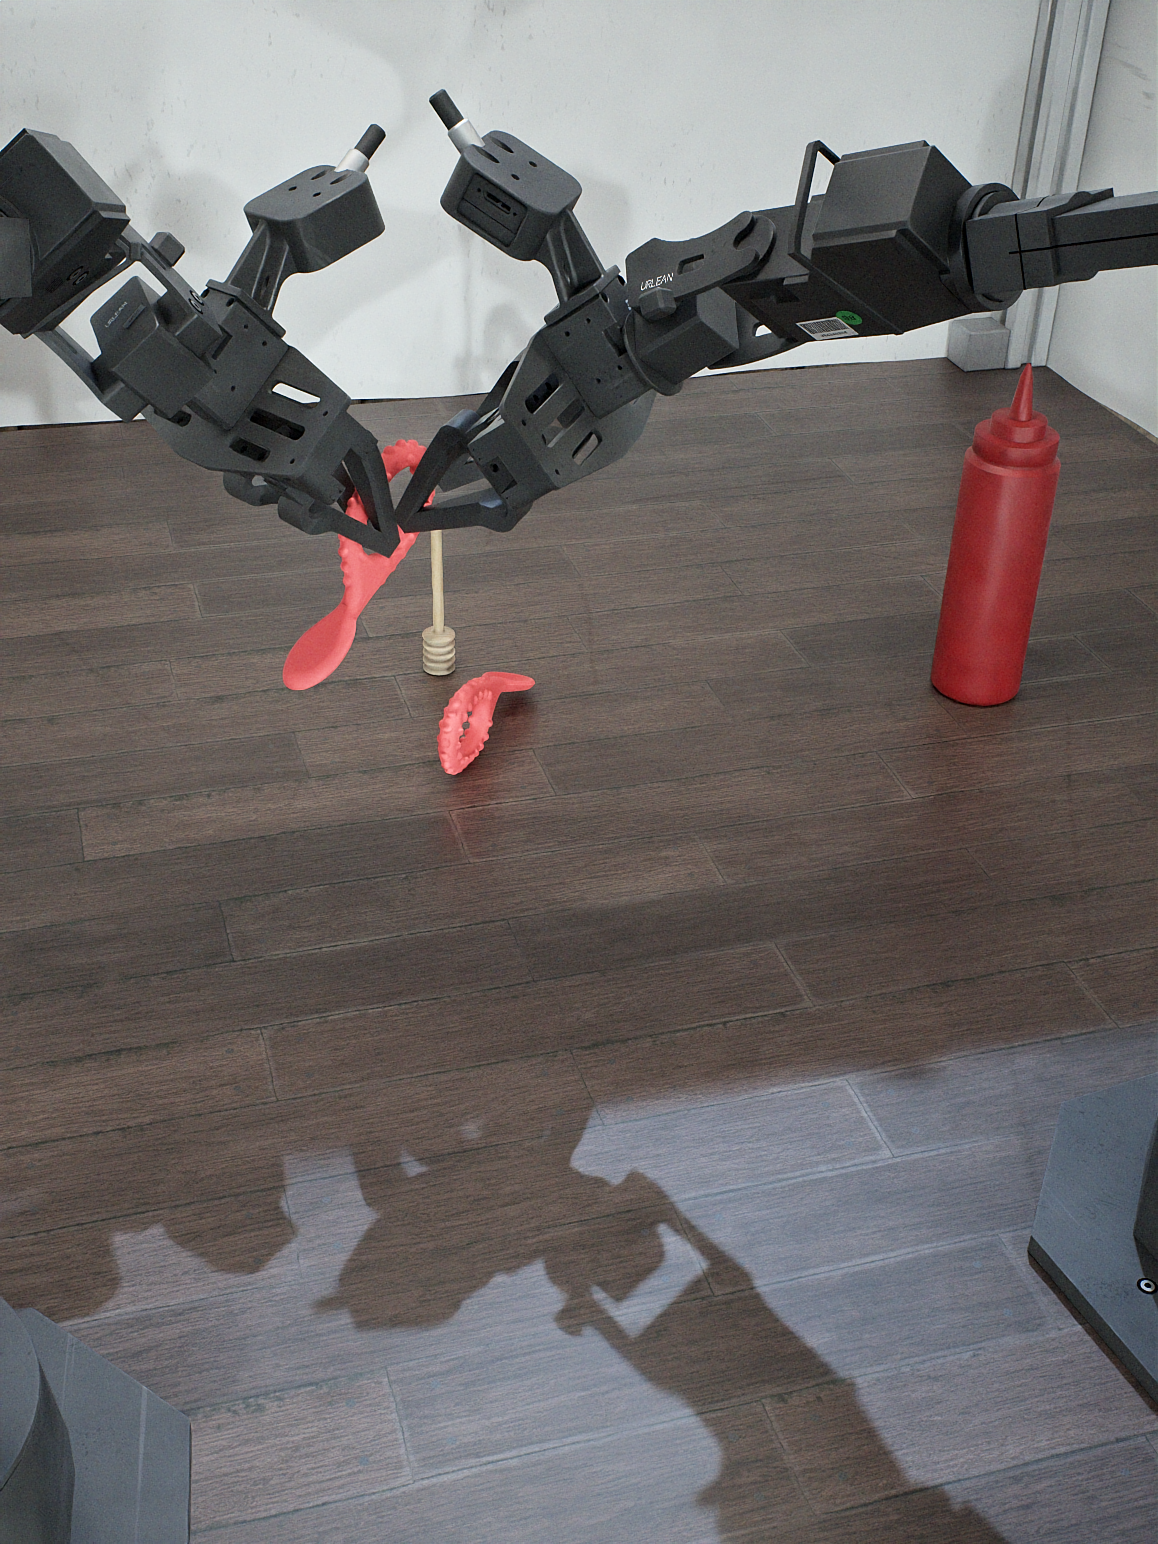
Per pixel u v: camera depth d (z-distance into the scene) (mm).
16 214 639
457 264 1480
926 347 1644
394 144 1420
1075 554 1315
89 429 1451
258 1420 673
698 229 1522
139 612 1196
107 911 927
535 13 1400
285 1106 812
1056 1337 717
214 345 790
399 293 1482
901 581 1270
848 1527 643
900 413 1535
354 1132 800
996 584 1081
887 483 1411
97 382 762
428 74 1397
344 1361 696
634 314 789
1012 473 1046
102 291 1413
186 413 836
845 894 959
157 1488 637
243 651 1157
